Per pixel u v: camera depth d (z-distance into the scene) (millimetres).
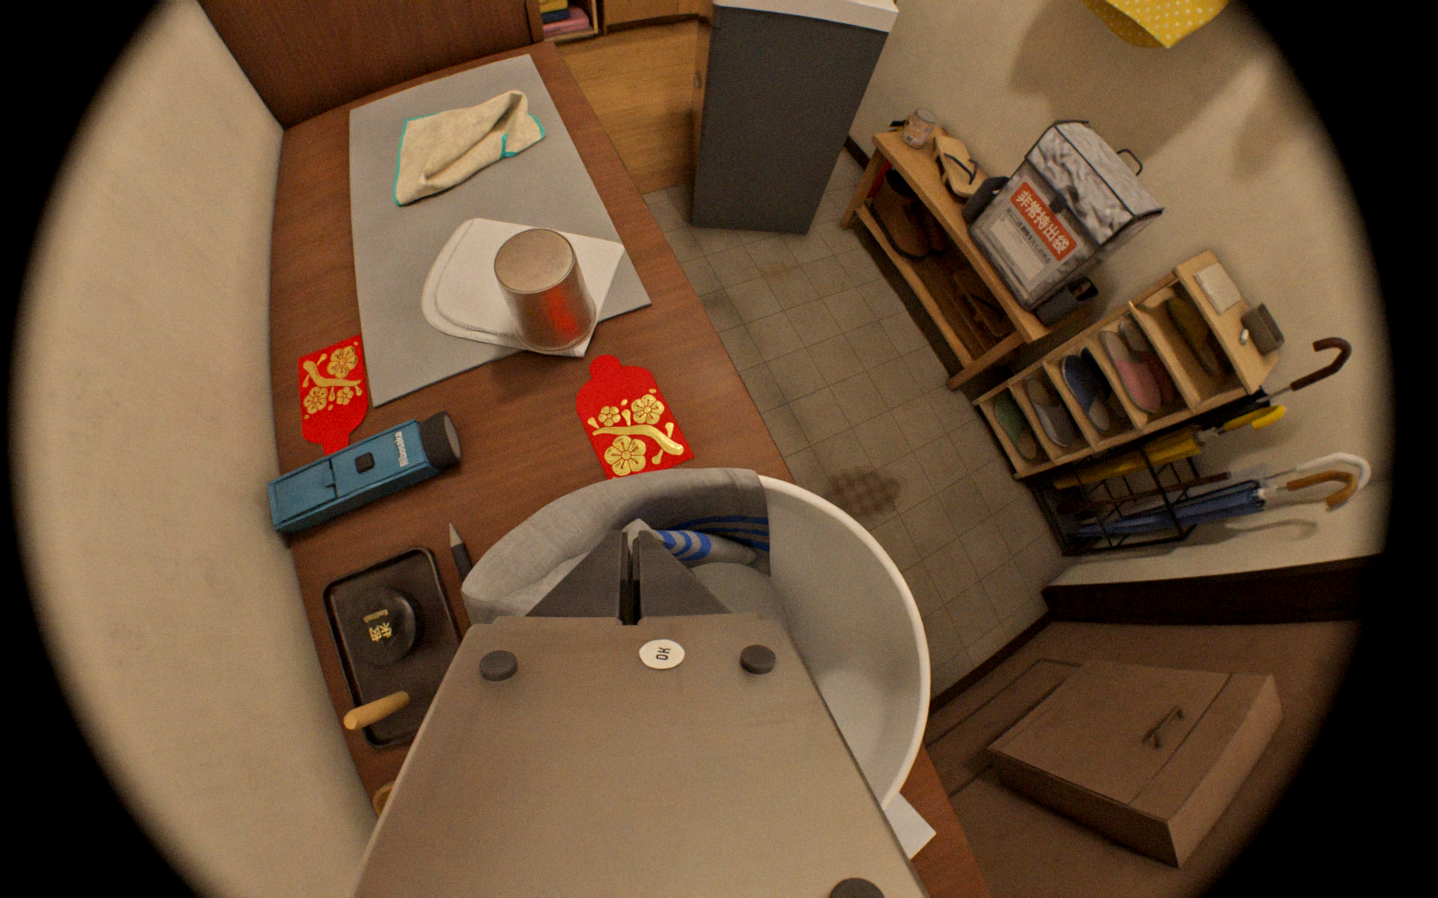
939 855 266
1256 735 392
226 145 328
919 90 1391
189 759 141
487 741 51
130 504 169
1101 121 896
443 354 362
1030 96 1044
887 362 1523
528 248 302
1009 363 1565
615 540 146
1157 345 825
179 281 248
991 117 1197
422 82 491
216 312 289
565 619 96
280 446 325
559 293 304
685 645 76
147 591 162
